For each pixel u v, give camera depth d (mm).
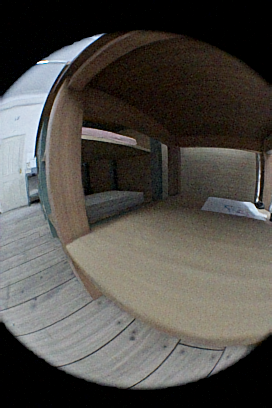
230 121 266
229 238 140
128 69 103
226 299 53
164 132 474
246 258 89
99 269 104
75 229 204
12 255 317
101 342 119
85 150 505
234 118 230
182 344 111
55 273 329
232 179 554
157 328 95
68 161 168
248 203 414
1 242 369
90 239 163
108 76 119
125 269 106
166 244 148
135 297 73
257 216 256
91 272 98
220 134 434
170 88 176
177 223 213
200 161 656
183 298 68
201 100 202
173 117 361
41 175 487
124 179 981
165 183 864
